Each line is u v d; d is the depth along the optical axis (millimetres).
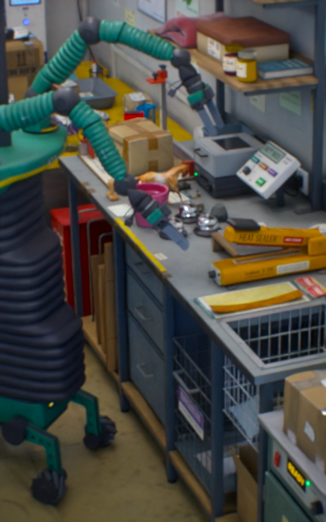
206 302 3786
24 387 4271
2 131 4035
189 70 3982
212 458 3900
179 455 4322
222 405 3814
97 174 4852
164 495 4339
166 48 3973
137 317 4581
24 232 4139
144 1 6102
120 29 3983
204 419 4394
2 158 3952
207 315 3710
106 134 3746
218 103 5203
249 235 3863
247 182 4452
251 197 4616
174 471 4391
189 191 4688
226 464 4131
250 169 4477
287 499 3247
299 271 3955
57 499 4276
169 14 5806
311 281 3907
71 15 7245
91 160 5008
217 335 3592
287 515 3262
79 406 4926
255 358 3447
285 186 4718
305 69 4308
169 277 3968
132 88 6531
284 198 4600
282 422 3286
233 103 5227
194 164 4745
